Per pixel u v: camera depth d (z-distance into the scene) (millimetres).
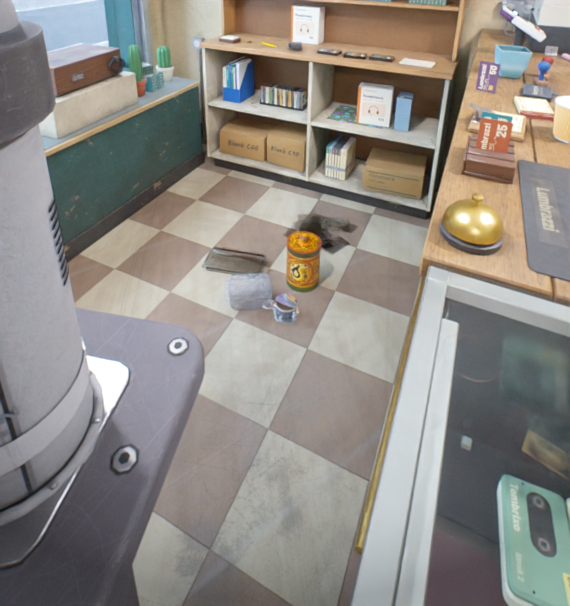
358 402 1369
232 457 1221
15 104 58
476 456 665
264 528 1075
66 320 78
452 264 580
